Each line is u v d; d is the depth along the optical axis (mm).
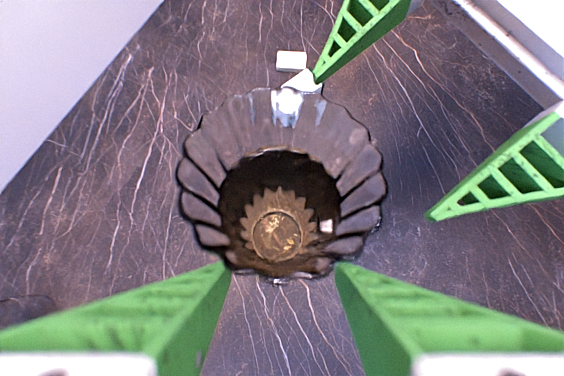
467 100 523
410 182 475
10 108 446
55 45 465
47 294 432
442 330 54
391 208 462
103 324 53
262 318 414
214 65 562
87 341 53
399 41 571
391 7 132
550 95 121
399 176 479
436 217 117
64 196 481
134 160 500
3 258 450
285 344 403
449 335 54
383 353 55
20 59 430
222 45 578
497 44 128
